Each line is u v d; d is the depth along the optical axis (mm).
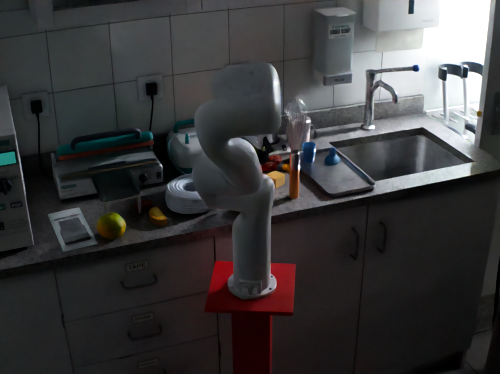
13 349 1950
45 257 1866
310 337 2348
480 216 2400
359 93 2642
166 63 2317
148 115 2375
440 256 2410
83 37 2177
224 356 2247
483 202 2376
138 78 2298
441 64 2683
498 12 2281
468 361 2807
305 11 2415
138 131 2135
